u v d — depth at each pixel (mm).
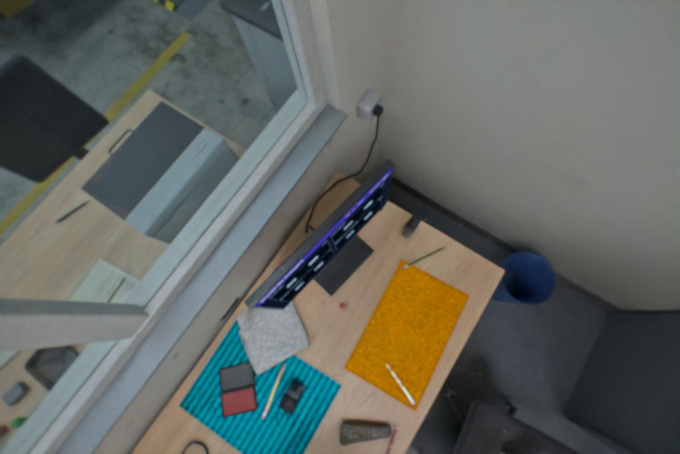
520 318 1761
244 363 1026
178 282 813
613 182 996
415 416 984
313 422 984
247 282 1094
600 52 710
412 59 1041
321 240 748
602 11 645
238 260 867
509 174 1257
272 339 1024
